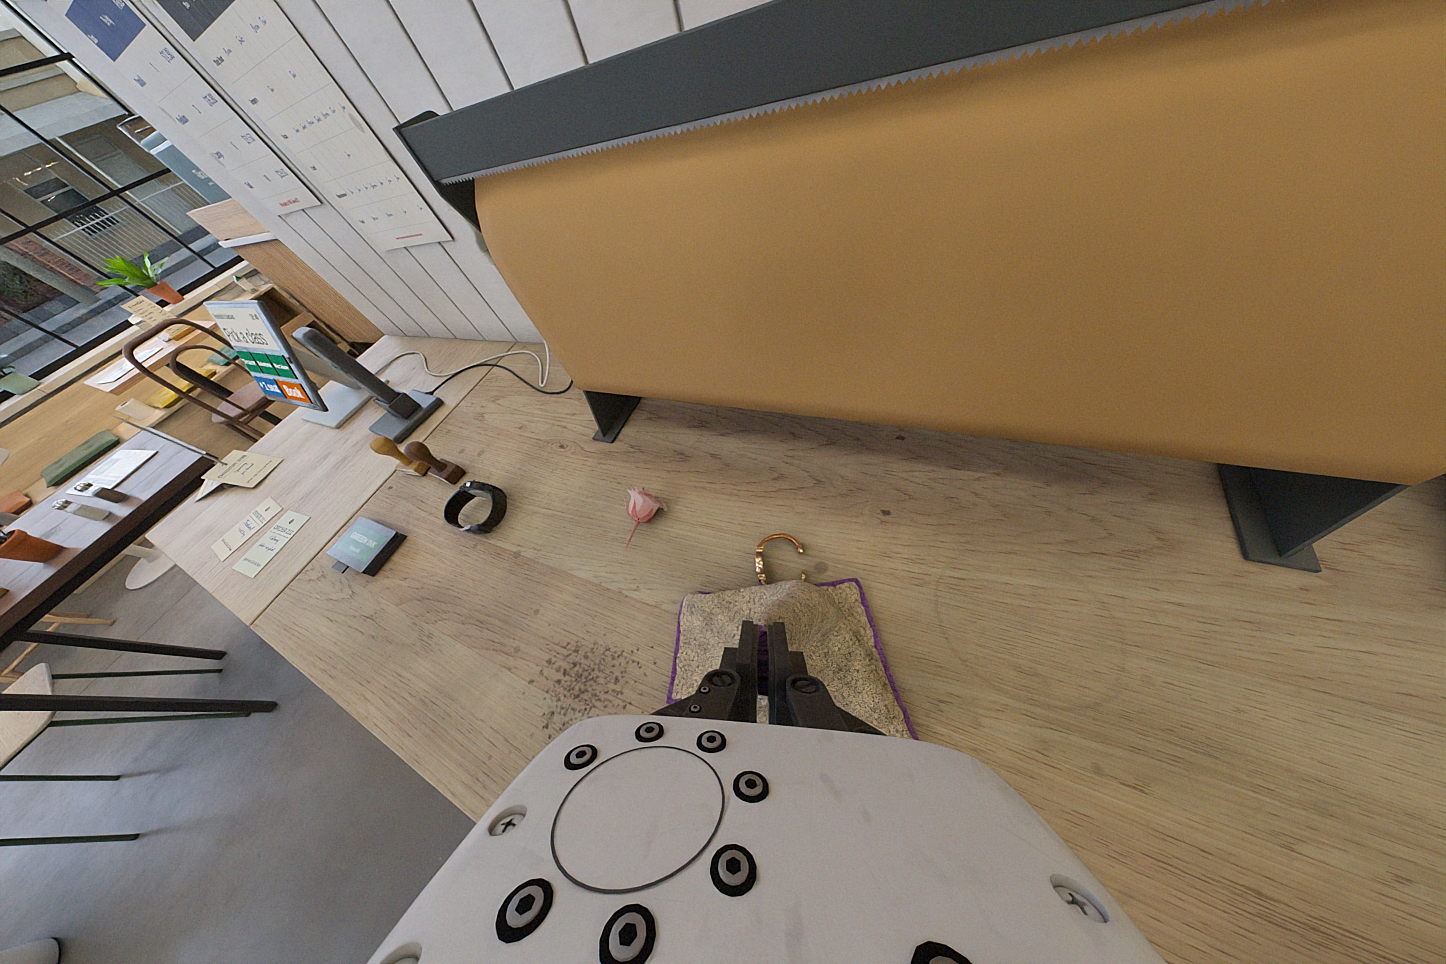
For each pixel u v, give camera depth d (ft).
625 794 0.194
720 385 1.035
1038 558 0.960
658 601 1.149
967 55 0.444
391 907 3.329
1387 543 0.811
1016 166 0.494
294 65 1.341
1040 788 0.737
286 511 1.917
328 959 3.235
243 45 1.349
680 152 0.669
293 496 1.978
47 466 7.281
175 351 5.730
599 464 1.545
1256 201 0.433
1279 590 0.812
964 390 0.768
